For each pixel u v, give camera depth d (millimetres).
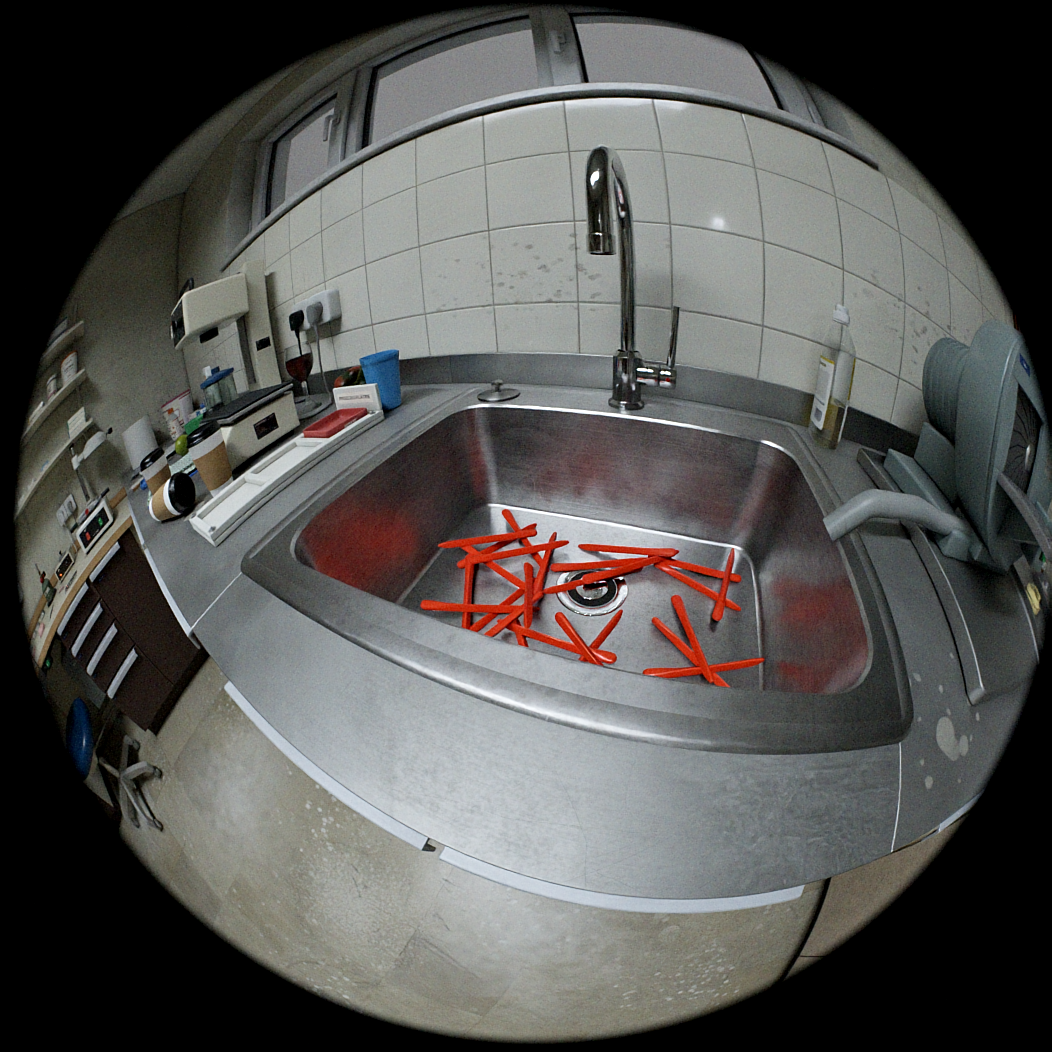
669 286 432
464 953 318
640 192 343
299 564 248
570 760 136
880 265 218
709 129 206
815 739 113
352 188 421
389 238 499
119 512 662
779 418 476
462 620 404
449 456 521
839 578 218
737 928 270
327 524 325
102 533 541
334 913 342
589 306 498
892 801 56
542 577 449
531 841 104
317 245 530
